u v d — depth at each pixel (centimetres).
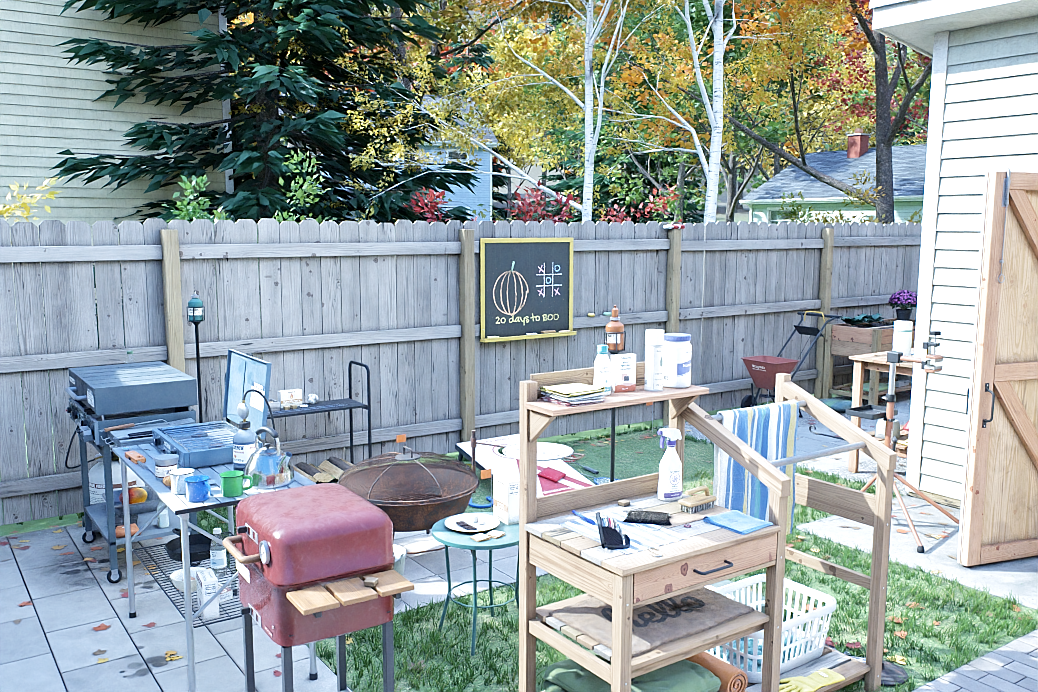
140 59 1136.4
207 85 1196.1
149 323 571.5
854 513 355.5
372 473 469.4
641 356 812.7
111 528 456.5
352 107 1283.8
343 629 270.2
